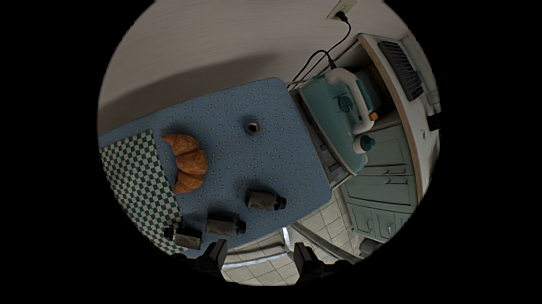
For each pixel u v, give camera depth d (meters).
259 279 0.936
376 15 0.492
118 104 0.446
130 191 0.248
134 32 0.236
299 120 0.401
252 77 0.796
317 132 0.420
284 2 0.354
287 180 0.356
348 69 1.138
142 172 0.270
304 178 0.368
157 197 0.267
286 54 0.680
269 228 0.315
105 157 0.242
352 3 0.395
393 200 0.748
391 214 0.758
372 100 0.940
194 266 0.069
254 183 0.335
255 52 0.579
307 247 0.113
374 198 0.914
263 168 0.349
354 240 1.267
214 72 0.605
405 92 0.602
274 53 0.637
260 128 0.370
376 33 0.679
